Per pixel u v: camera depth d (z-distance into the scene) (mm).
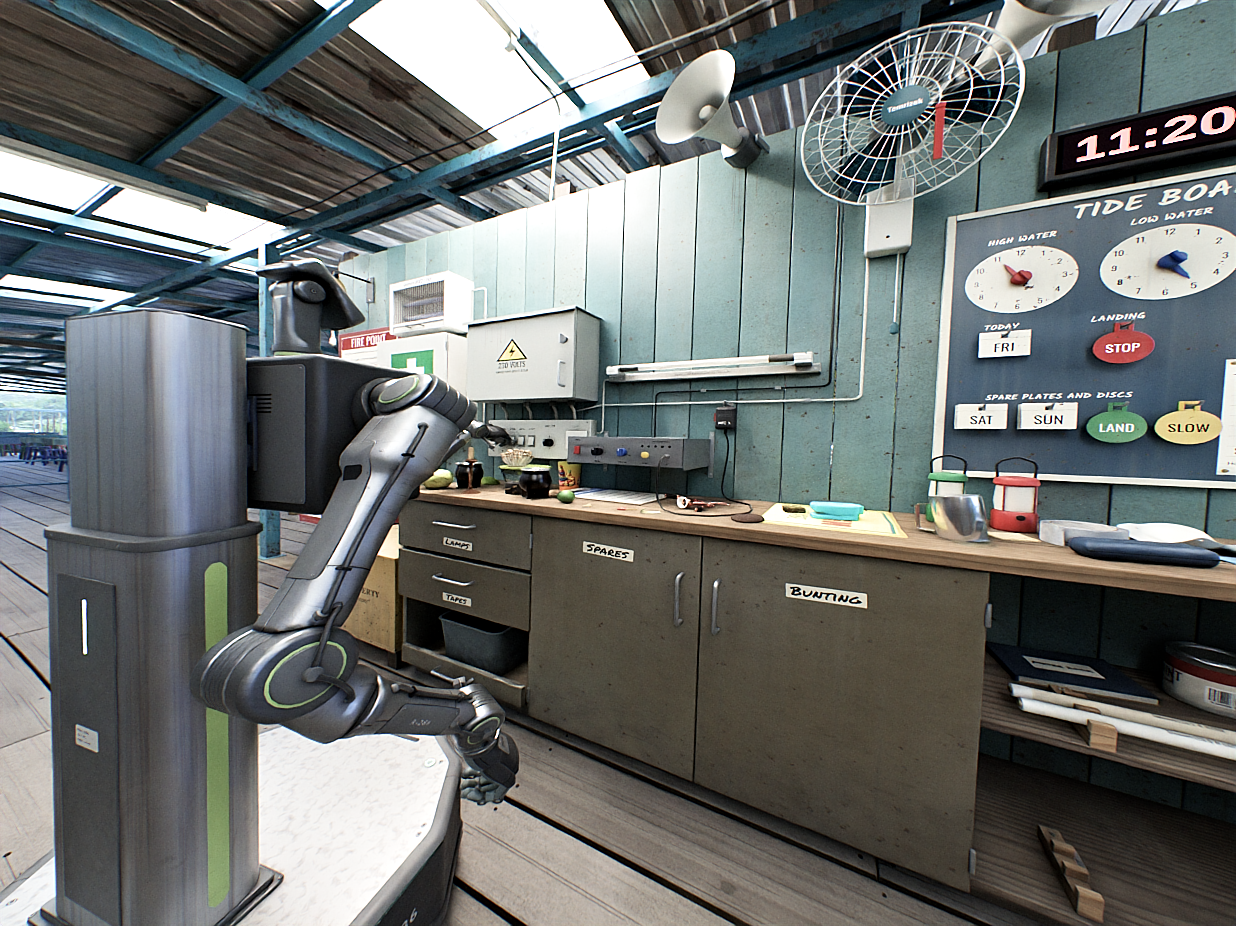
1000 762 978
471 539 1213
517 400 1498
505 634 1255
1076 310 906
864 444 1108
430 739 861
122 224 2670
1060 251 914
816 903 741
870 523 902
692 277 1310
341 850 629
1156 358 854
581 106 1562
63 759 508
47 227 2709
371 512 479
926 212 1035
